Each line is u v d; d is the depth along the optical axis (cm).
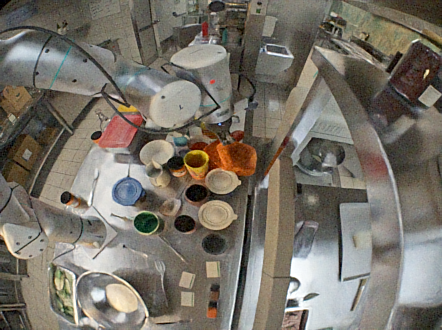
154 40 256.0
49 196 138.0
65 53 12.8
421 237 6.3
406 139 10.5
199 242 56.6
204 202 56.7
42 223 27.5
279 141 83.3
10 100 73.6
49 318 52.8
